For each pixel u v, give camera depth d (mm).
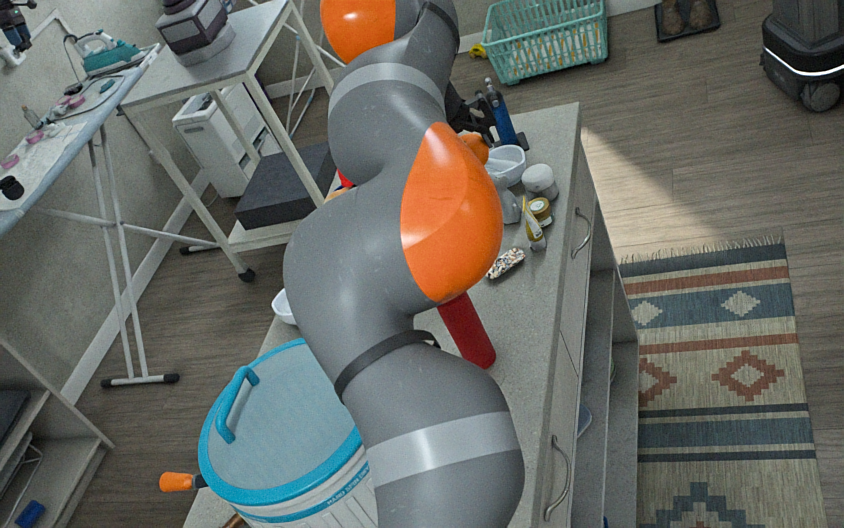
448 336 1424
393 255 703
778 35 2877
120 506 2740
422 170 730
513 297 1434
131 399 3146
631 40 3704
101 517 2735
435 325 1456
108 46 3217
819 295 2308
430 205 703
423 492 642
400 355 695
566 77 3680
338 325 717
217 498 1348
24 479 2896
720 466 2040
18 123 3188
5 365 2680
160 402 3066
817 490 1906
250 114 3897
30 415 2662
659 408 2228
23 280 3121
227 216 3911
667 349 2363
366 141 818
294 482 939
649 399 2261
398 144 777
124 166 3700
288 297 760
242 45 2829
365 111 828
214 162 3826
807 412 2059
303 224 763
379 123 810
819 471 1941
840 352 2151
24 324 3101
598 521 1612
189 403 2998
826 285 2324
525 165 1654
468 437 654
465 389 676
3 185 2599
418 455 650
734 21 3500
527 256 1499
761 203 2654
